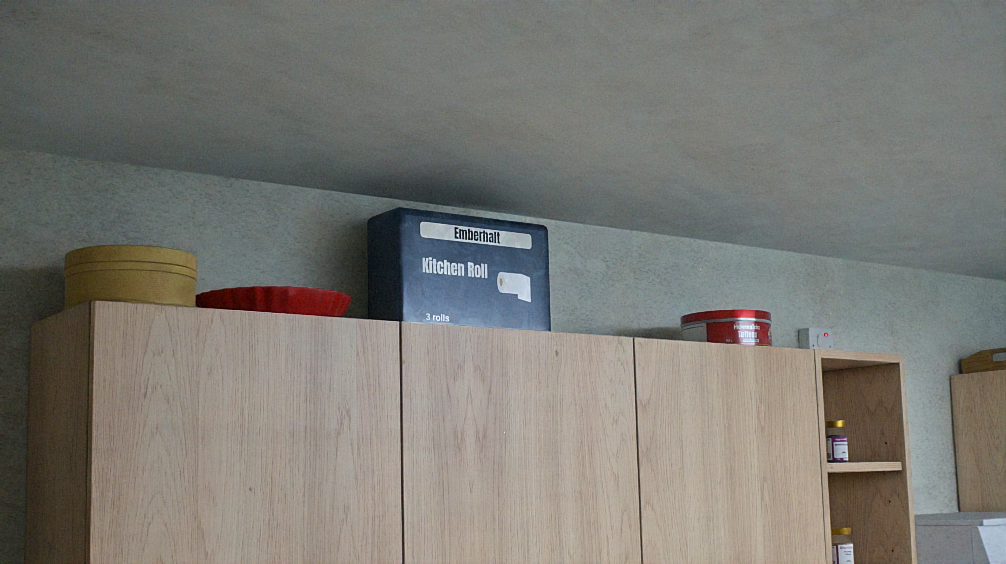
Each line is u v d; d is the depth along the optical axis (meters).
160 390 1.834
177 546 1.817
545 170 2.290
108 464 1.775
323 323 2.005
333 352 2.008
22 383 2.020
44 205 2.080
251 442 1.906
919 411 3.354
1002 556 2.674
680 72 1.767
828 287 3.204
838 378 2.971
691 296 2.917
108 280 1.906
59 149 2.071
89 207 2.124
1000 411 3.312
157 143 2.053
